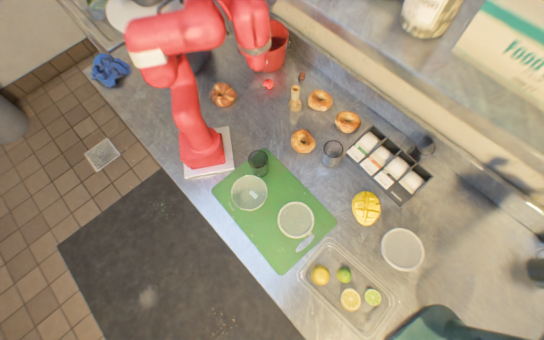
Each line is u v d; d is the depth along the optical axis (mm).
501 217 947
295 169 1053
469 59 514
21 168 2136
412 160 945
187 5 590
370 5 588
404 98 1001
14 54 2172
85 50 2501
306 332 842
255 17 568
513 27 432
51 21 2195
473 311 843
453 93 492
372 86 1064
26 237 1922
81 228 1922
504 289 862
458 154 946
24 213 1992
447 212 962
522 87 473
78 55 2488
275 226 961
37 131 2264
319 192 1013
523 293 855
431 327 810
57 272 1819
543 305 840
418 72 514
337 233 953
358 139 994
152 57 593
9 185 2084
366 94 1099
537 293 853
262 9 569
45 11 2128
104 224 1926
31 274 1822
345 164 1051
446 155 990
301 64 1251
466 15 564
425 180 956
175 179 1061
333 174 1037
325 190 1015
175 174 1069
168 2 986
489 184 930
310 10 614
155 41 572
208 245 1836
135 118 1180
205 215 1000
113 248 1857
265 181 1028
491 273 881
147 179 2044
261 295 1701
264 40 622
